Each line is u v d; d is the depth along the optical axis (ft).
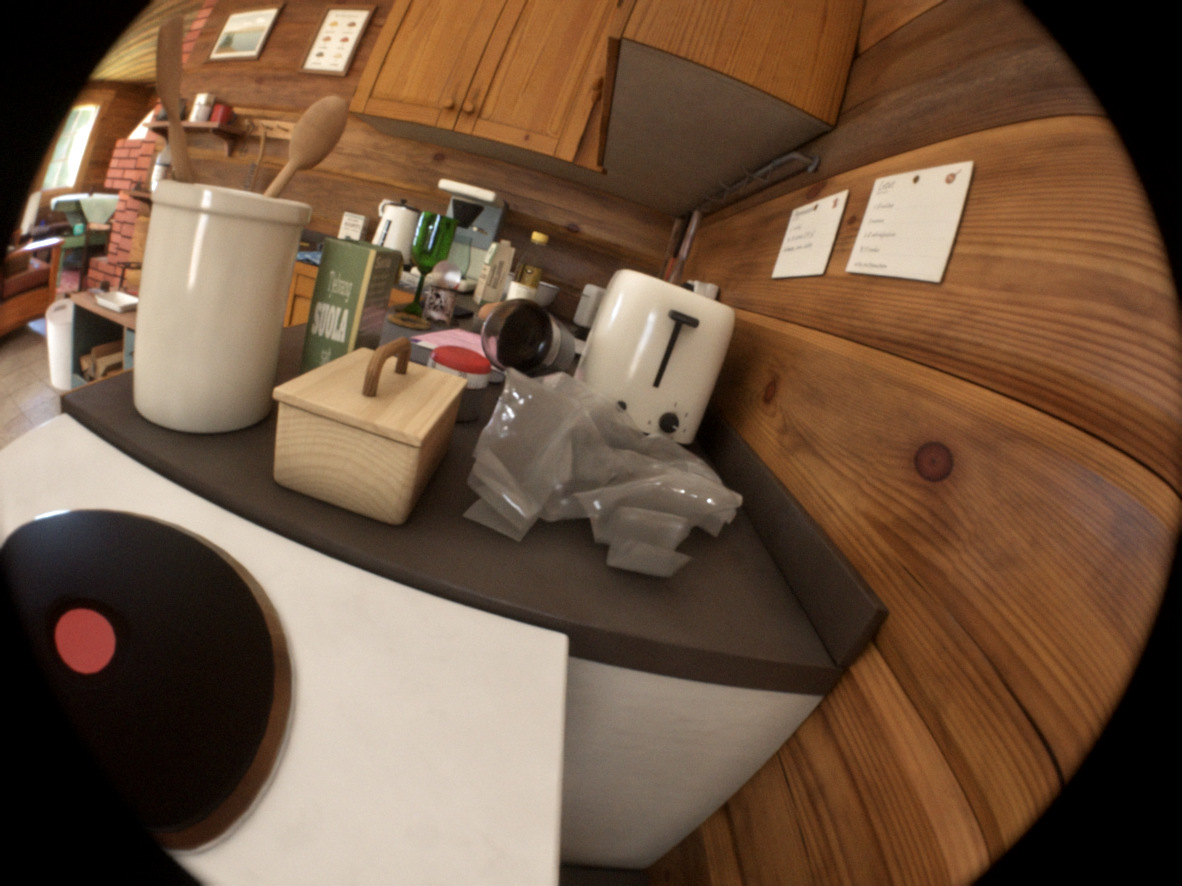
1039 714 0.378
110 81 7.341
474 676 0.636
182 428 0.824
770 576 1.179
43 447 0.540
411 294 3.702
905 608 0.782
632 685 0.864
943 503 0.778
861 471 1.082
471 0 3.663
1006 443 0.654
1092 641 0.339
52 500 0.468
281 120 4.866
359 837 0.340
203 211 0.686
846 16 1.484
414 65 3.886
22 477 0.432
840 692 0.862
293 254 0.940
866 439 1.099
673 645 0.823
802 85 1.619
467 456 1.279
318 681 0.515
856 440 1.141
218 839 0.235
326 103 1.041
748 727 0.918
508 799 0.459
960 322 0.848
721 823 1.027
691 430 1.912
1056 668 0.390
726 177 3.084
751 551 1.292
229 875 0.197
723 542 1.294
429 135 4.592
